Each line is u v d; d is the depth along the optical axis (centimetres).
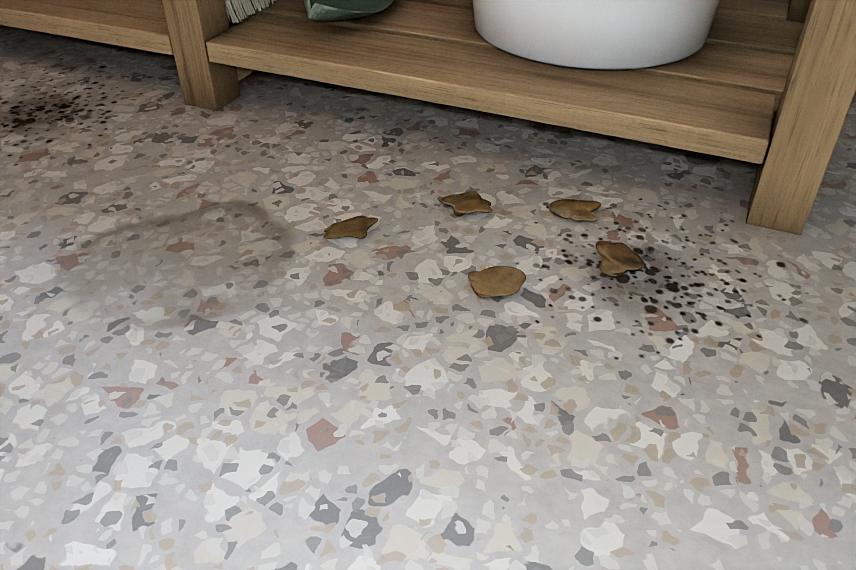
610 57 59.4
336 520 35.2
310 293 48.8
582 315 46.9
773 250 52.3
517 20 60.4
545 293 48.6
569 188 59.1
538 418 40.1
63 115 70.5
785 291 48.6
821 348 44.3
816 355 43.8
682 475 37.1
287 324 46.4
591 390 41.7
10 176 61.3
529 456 38.1
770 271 50.3
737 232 54.1
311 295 48.6
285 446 38.7
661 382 42.2
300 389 42.0
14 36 88.1
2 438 39.2
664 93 56.9
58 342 45.2
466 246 52.9
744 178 60.2
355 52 63.9
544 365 43.3
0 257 52.2
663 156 63.2
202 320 46.7
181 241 53.6
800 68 47.1
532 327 46.0
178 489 36.6
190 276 50.3
